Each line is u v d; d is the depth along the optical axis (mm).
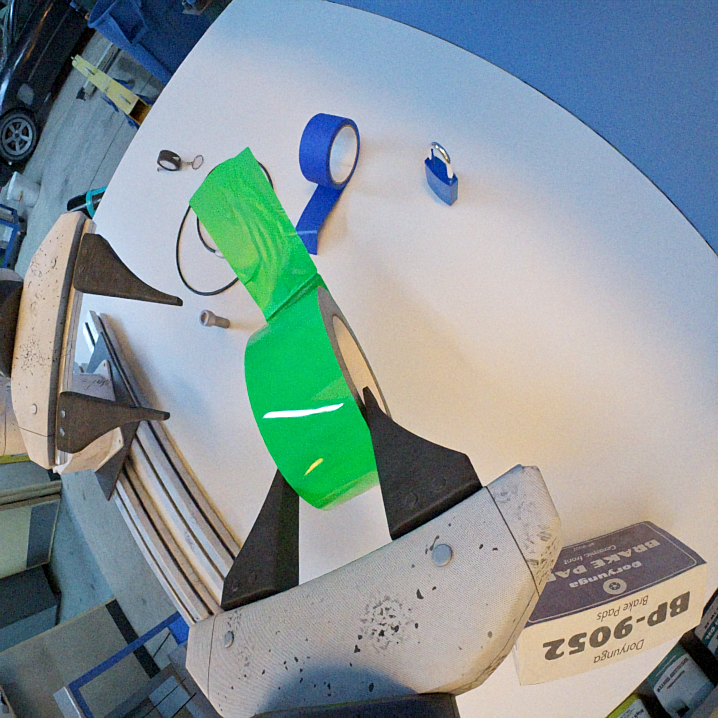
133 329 465
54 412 152
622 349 265
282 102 407
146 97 1755
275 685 71
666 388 245
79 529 1718
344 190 366
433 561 77
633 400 258
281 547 124
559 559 250
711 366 226
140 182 497
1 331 127
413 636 65
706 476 219
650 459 246
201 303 418
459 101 331
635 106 210
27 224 2514
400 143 349
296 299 219
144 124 520
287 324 165
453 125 332
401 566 82
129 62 2029
